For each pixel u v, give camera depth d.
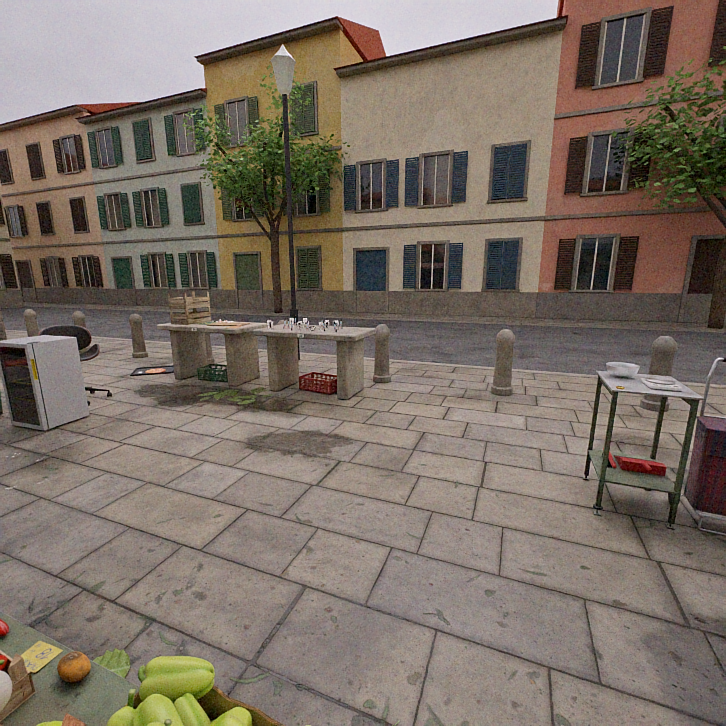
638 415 4.061
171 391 5.009
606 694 1.353
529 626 1.617
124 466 3.014
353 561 1.993
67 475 2.880
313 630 1.604
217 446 3.364
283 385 5.073
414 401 4.556
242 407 4.375
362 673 1.429
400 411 4.219
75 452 3.261
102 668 1.083
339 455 3.182
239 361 5.237
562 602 1.736
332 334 4.418
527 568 1.939
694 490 2.236
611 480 2.314
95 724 0.947
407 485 2.718
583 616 1.664
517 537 2.170
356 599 1.757
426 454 3.192
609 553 2.041
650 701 1.330
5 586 1.842
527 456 3.147
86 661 1.060
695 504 2.233
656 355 4.129
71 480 2.808
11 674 0.971
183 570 1.937
